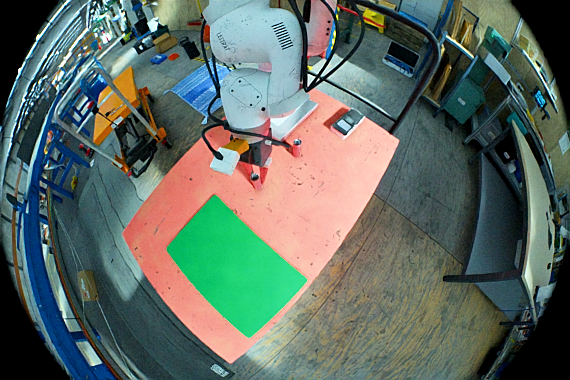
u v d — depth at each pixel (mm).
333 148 525
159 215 457
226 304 367
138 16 2782
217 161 268
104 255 940
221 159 264
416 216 1052
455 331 638
